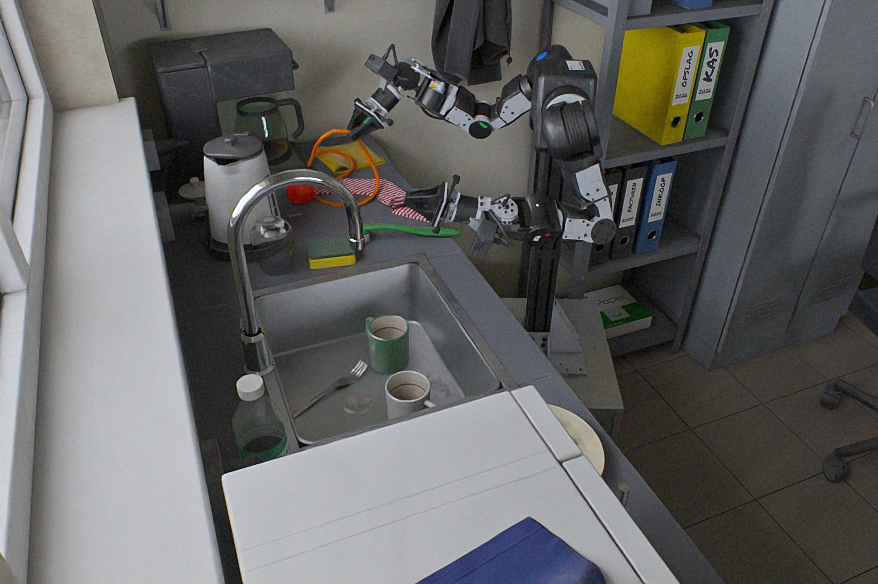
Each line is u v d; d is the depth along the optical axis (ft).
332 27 6.052
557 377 4.011
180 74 5.026
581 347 6.306
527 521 2.199
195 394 3.883
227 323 4.375
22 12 4.301
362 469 2.367
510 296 8.685
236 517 2.212
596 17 5.950
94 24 4.487
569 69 4.783
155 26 5.522
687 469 7.217
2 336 2.595
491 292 4.649
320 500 2.266
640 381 8.245
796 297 8.076
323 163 6.123
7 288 2.785
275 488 2.302
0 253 2.699
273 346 4.844
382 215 5.428
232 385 3.942
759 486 7.050
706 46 6.335
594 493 2.302
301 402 4.538
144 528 2.139
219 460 2.710
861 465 7.266
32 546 2.086
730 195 7.379
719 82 7.163
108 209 3.659
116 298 3.054
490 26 5.982
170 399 2.573
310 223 5.328
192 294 4.611
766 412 7.859
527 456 2.417
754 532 6.626
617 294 8.757
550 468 2.377
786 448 7.445
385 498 2.274
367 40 6.232
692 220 8.022
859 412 7.865
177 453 2.373
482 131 5.735
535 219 4.694
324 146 6.394
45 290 3.097
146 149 5.003
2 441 2.194
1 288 2.776
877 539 6.569
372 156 6.195
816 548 6.490
